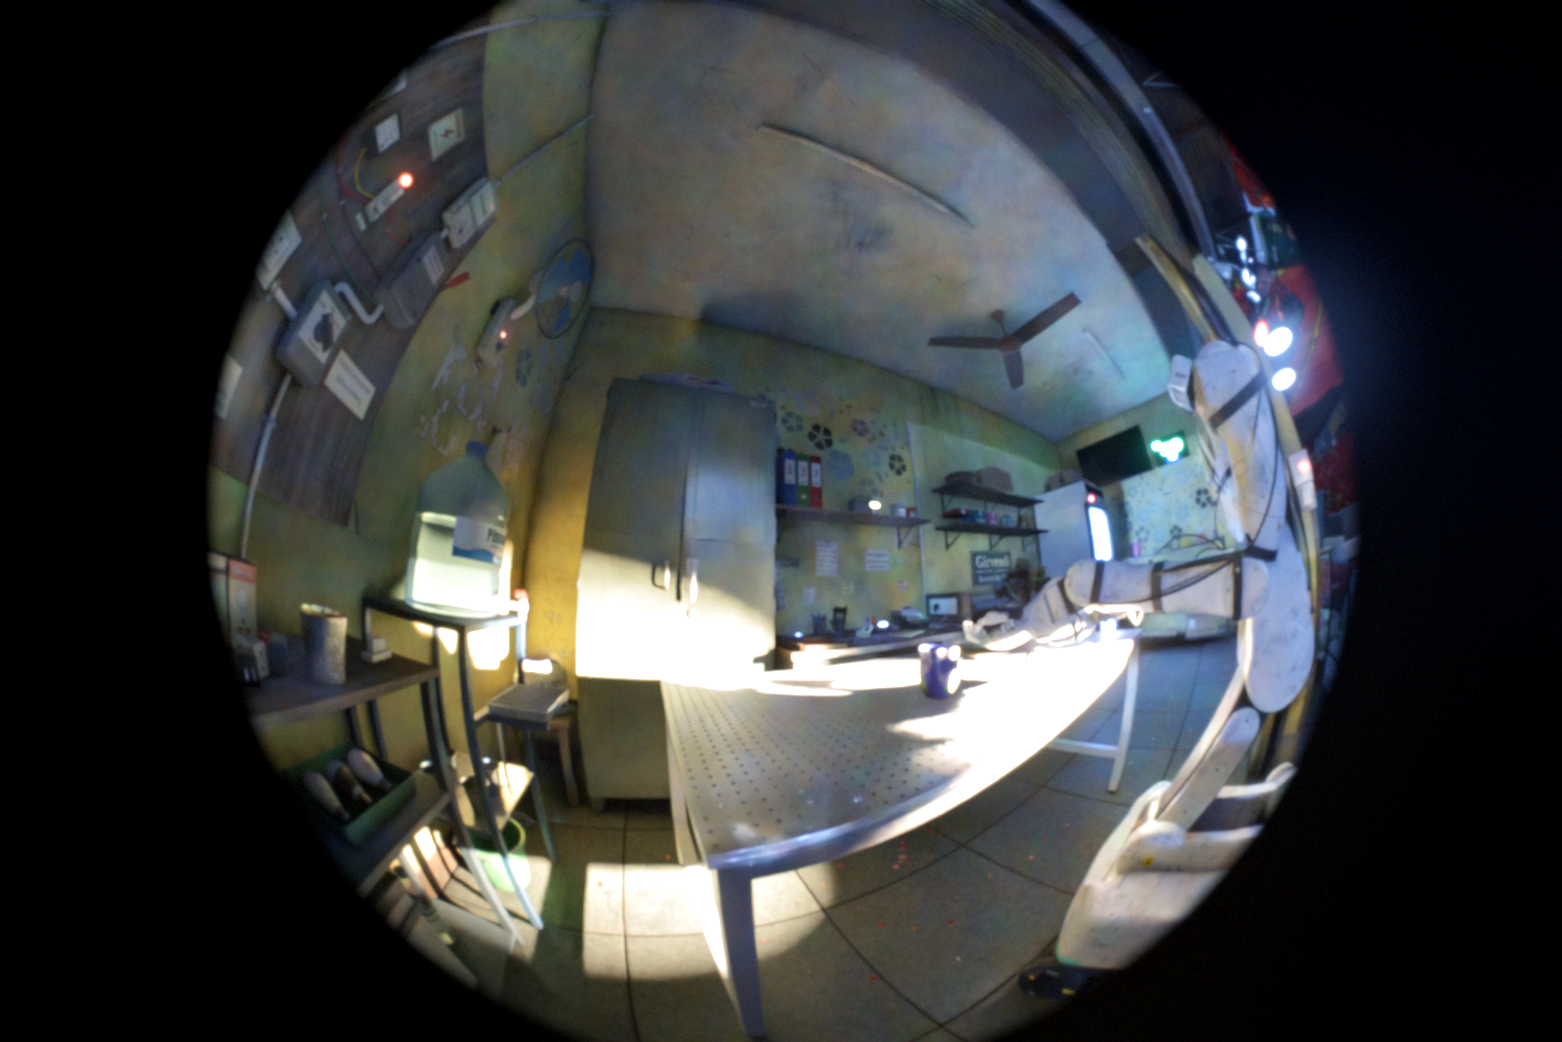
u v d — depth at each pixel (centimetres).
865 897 53.6
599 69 42.6
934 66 37.4
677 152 95.9
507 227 63.4
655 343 196.8
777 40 43.6
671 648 117.3
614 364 183.6
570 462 161.9
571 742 125.4
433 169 19.9
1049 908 24.5
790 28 37.5
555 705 58.0
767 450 152.4
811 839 23.8
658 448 134.3
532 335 113.7
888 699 69.8
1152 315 108.3
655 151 93.2
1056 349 208.3
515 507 127.6
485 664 91.6
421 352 47.9
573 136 66.1
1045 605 49.7
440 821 25.0
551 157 62.8
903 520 205.2
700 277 176.3
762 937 38.8
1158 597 24.9
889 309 200.9
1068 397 269.5
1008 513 283.6
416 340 44.5
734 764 40.3
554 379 154.2
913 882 56.6
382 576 41.6
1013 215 112.6
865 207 128.7
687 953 29.6
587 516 117.8
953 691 65.2
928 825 86.9
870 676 93.4
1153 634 203.9
